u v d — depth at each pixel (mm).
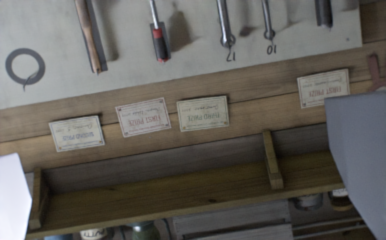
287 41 2105
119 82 2147
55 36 2084
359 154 112
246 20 2076
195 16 2068
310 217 2385
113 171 2299
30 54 2105
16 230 125
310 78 2172
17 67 2121
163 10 2059
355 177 116
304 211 2375
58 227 2144
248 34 2093
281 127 2247
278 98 2206
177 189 2221
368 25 2115
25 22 2065
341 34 2099
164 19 2070
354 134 112
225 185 2193
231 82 2180
